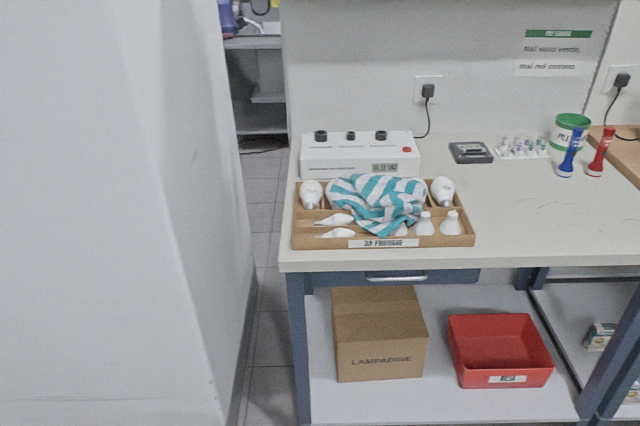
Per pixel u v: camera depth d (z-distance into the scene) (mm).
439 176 1300
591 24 1326
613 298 1868
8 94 815
